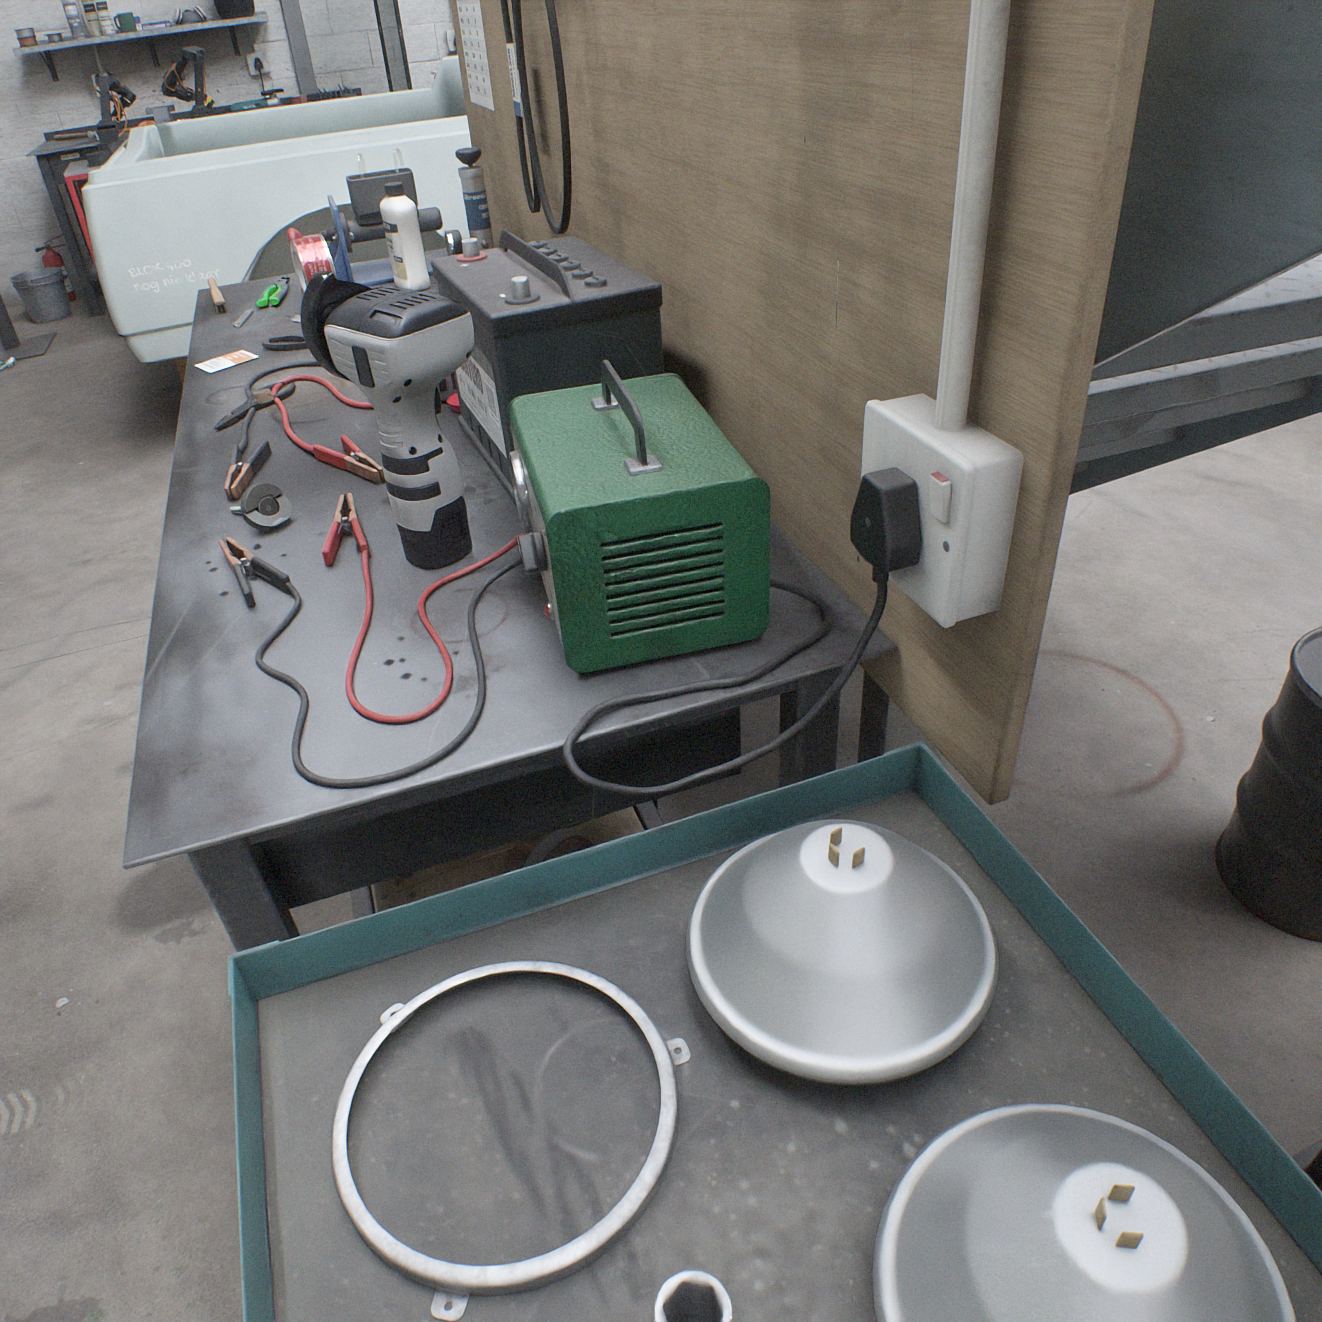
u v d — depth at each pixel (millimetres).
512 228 1719
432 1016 564
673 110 911
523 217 1616
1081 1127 416
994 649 642
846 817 673
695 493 685
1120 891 1660
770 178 766
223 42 5303
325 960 583
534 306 890
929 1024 496
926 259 601
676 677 749
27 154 4735
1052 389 525
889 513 600
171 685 781
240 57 5373
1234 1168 461
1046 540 571
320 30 5440
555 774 818
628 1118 506
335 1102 522
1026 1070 513
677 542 704
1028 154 493
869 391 709
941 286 594
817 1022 493
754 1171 479
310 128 4160
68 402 4098
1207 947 1554
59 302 5221
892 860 513
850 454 762
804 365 796
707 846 648
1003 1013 542
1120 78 428
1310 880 1495
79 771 2091
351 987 583
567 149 1121
